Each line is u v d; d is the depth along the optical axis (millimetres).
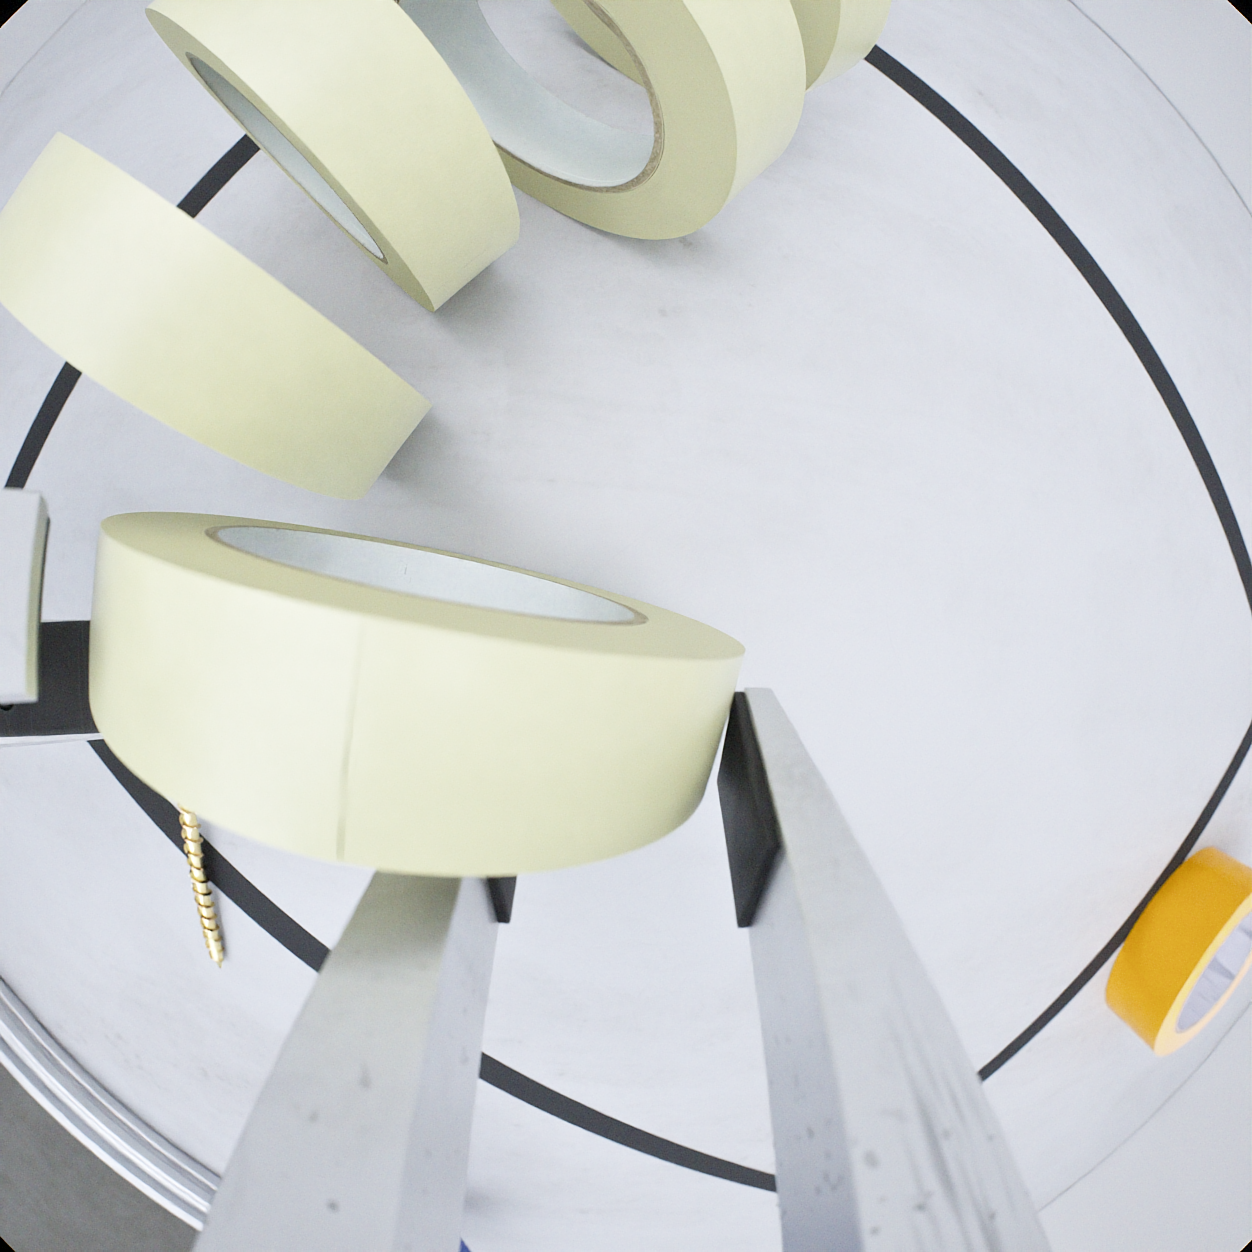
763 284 150
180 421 61
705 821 172
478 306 148
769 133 82
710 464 157
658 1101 191
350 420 85
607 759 60
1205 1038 238
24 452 141
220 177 132
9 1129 517
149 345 52
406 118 61
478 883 69
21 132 102
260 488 152
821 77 94
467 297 147
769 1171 205
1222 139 116
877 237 148
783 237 148
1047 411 158
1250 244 146
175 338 54
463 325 148
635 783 65
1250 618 176
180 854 167
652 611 121
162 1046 182
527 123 120
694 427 156
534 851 58
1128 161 141
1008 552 165
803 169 144
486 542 157
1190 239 147
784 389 155
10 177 110
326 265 142
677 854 173
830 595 164
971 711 172
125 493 148
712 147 82
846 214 147
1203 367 157
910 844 177
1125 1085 229
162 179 129
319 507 153
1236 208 142
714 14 53
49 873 167
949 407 157
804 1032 51
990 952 188
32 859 165
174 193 131
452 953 55
